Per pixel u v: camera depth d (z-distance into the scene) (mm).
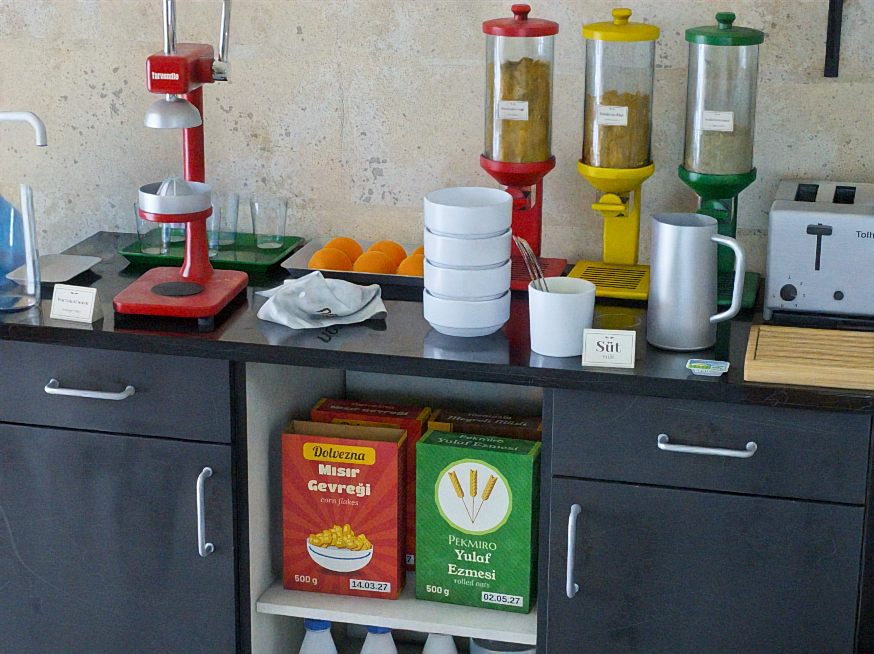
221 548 2970
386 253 3238
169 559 2999
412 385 3415
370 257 3174
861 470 2683
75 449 2985
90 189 3476
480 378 2742
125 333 2864
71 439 2982
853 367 2631
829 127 3117
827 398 2625
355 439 2979
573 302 2736
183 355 2850
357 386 3442
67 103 3438
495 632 2941
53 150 3470
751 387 2647
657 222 2779
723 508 2749
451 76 3250
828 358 2668
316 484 3013
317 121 3331
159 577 3012
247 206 3409
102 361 2931
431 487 2983
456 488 2970
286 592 3066
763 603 2774
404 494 3041
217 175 3405
